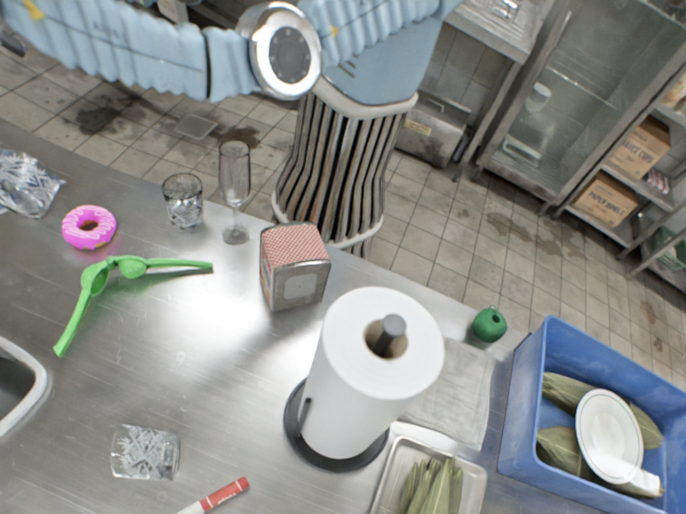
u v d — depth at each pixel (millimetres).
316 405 498
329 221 949
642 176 2087
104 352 612
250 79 396
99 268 598
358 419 460
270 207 1836
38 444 534
